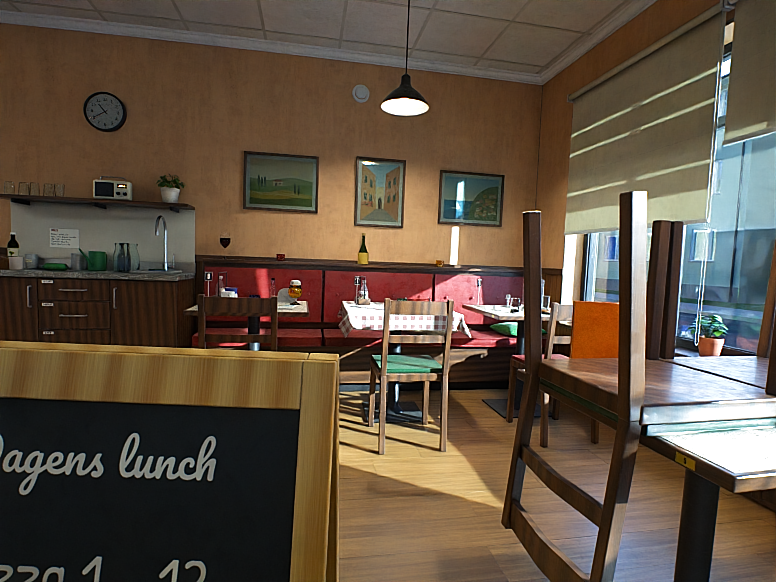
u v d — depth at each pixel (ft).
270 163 12.128
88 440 1.732
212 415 1.755
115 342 10.244
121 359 1.759
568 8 9.748
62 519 1.686
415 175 12.944
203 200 11.944
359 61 12.343
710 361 4.091
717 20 7.458
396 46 11.847
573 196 11.523
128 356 1.761
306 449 1.719
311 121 12.287
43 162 11.166
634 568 5.079
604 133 10.358
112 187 10.989
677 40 8.297
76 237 11.347
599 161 10.515
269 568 1.672
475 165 13.250
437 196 13.115
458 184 13.145
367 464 7.490
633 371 2.662
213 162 11.911
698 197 7.767
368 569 4.919
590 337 4.283
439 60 12.562
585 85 11.304
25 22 10.798
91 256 10.873
